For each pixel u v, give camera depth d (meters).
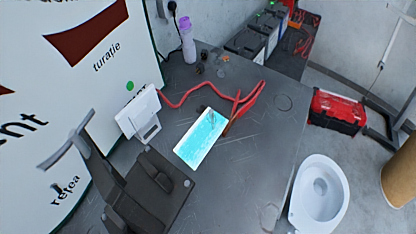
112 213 0.309
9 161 0.219
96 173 0.189
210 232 0.365
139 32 0.420
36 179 0.247
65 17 0.220
